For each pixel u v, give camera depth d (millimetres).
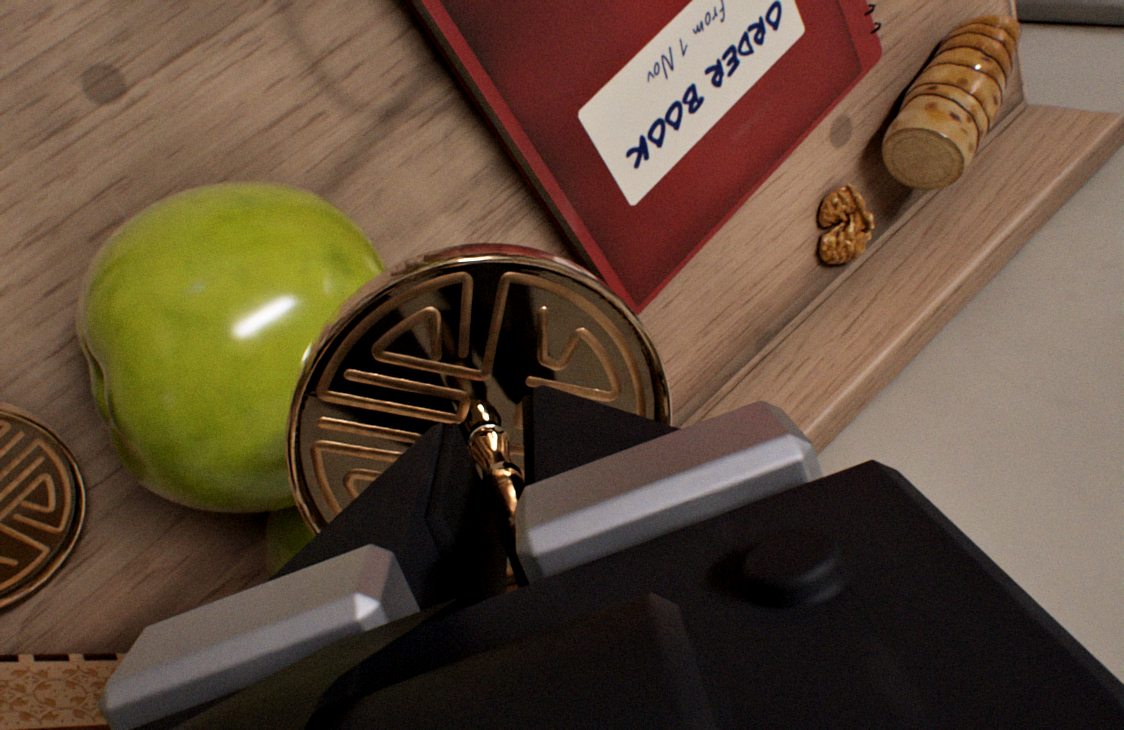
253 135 259
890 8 383
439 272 138
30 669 263
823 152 387
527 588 69
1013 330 383
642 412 154
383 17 268
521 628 64
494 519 137
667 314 367
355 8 263
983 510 331
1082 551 306
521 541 77
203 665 77
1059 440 338
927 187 391
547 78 291
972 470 344
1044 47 517
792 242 394
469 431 148
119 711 78
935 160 379
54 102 230
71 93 231
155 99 242
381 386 142
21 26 221
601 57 299
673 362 377
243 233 206
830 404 371
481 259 135
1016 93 449
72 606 272
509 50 280
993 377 371
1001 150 440
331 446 143
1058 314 380
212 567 293
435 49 280
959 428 360
